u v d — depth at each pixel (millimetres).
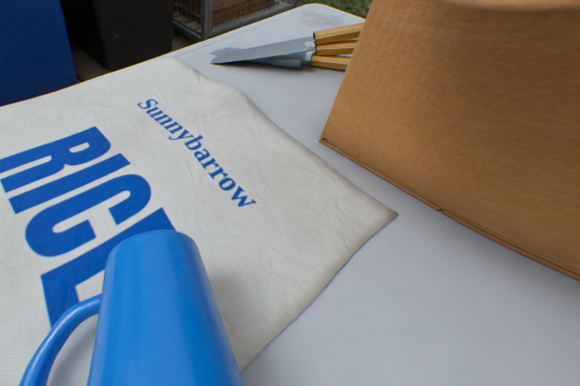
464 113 282
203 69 533
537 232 297
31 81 1576
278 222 322
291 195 348
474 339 261
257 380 230
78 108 440
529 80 251
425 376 241
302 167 379
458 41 263
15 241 296
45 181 344
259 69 540
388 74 311
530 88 253
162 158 379
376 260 300
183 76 511
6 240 297
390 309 269
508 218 303
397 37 290
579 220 279
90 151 379
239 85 503
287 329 254
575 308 289
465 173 305
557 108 252
